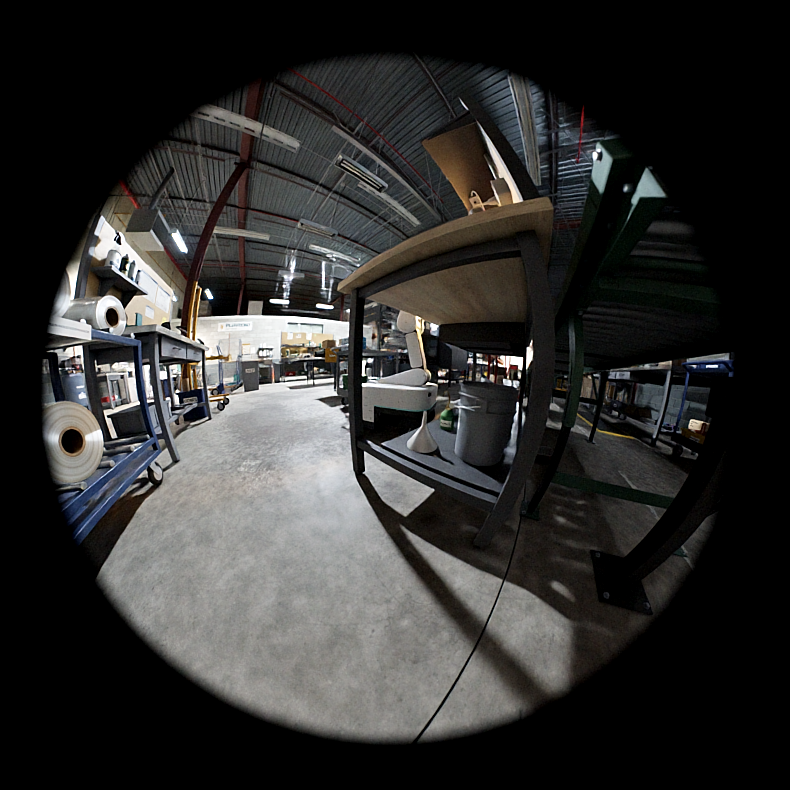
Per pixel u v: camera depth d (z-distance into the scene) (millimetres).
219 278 4227
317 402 2198
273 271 5298
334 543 347
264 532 307
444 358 3860
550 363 196
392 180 1875
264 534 300
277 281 6811
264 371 4793
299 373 5467
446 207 2700
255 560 202
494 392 396
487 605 132
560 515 305
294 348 5470
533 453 230
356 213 3153
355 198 2473
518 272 299
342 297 10382
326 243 4663
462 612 133
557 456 328
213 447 668
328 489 606
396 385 1196
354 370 631
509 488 264
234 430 991
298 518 414
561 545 197
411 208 2955
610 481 300
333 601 165
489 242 216
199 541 152
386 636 96
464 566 260
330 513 473
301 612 118
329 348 2430
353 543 359
